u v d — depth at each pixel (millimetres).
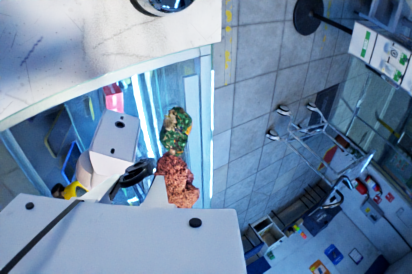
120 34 259
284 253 4051
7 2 154
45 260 79
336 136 3765
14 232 91
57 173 848
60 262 80
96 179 294
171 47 307
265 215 4225
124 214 117
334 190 1796
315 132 2465
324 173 4787
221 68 1614
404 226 3048
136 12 250
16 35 185
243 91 1872
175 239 102
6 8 158
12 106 230
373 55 1217
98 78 288
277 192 3770
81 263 82
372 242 3890
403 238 3069
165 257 91
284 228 3975
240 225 3848
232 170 2543
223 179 2564
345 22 1977
